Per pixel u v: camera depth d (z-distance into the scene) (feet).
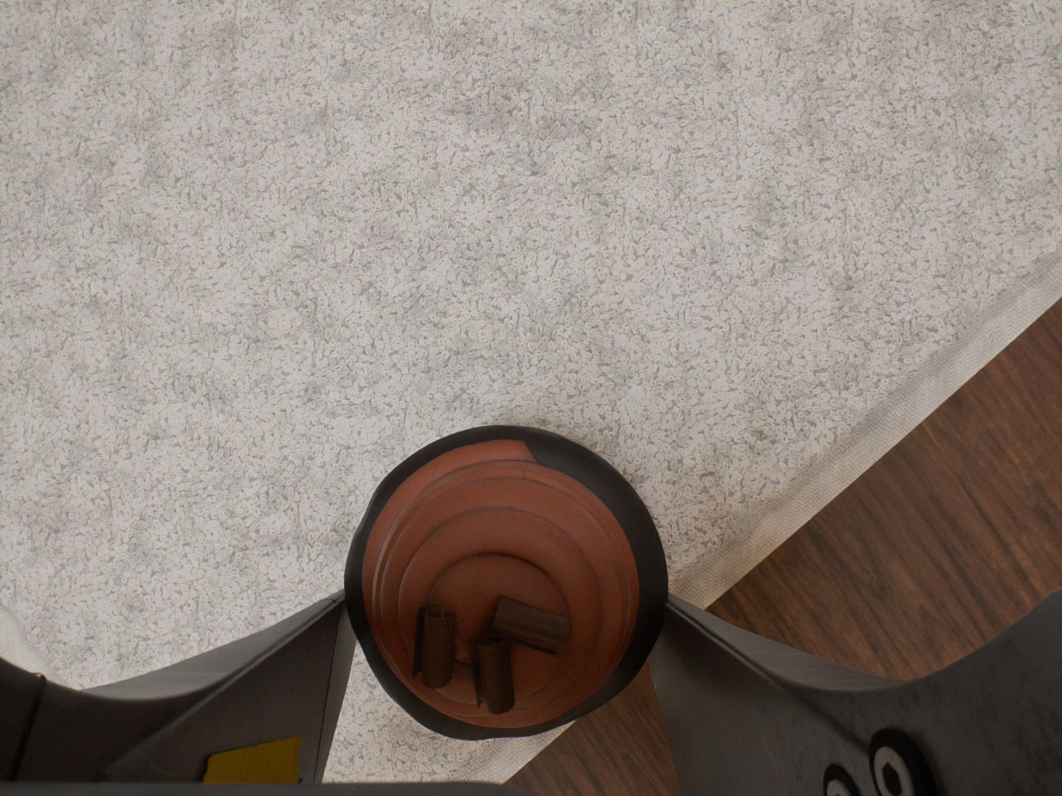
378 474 0.575
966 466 0.549
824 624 0.555
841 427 0.546
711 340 0.556
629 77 0.567
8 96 0.611
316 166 0.586
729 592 0.561
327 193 0.585
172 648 0.585
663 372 0.558
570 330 0.565
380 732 0.569
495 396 0.569
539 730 0.448
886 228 0.548
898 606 0.550
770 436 0.550
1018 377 0.548
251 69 0.593
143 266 0.596
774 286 0.553
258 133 0.591
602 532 0.403
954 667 0.176
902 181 0.547
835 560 0.555
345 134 0.585
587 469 0.439
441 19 0.581
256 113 0.592
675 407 0.557
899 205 0.547
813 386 0.549
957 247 0.543
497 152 0.574
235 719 0.284
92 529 0.593
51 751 0.176
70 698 0.183
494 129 0.575
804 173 0.554
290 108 0.590
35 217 0.606
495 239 0.572
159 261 0.595
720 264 0.557
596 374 0.563
